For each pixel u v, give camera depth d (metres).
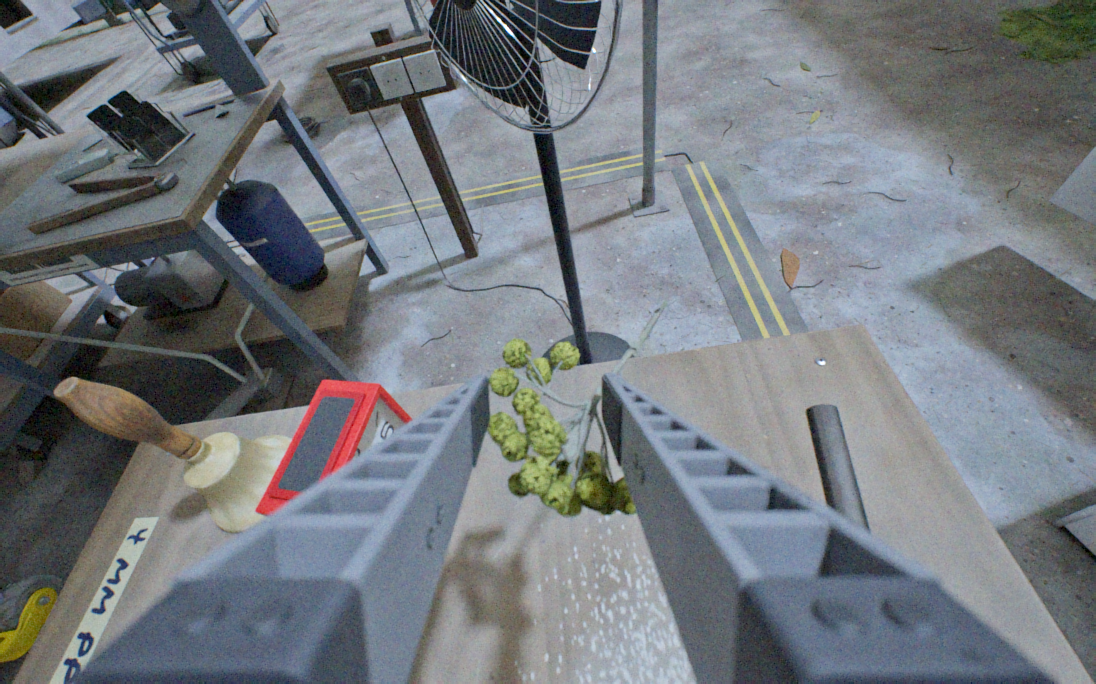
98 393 0.260
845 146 1.682
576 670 0.258
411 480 0.079
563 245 0.876
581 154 2.002
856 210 1.482
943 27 2.028
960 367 1.109
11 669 1.134
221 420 0.425
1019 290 1.199
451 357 1.454
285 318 1.129
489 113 2.412
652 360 0.370
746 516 0.065
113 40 5.562
